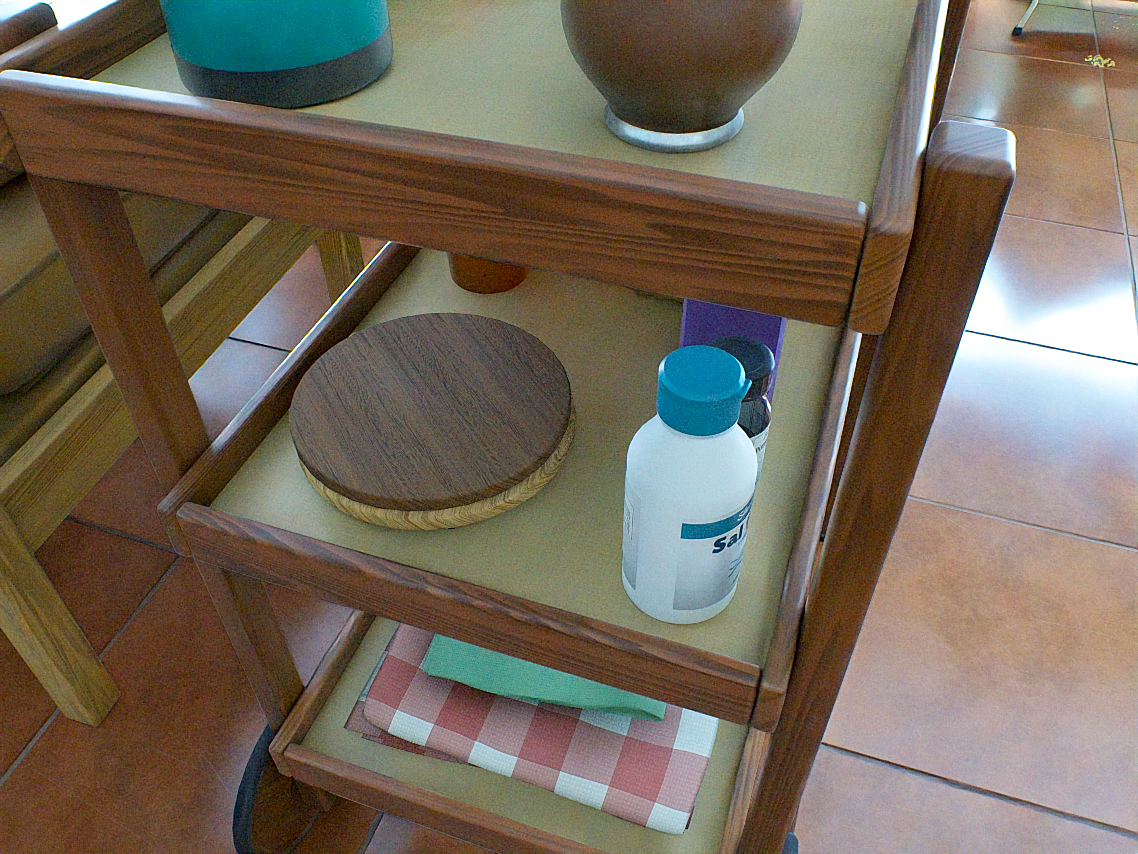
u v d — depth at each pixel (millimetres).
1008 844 894
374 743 748
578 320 688
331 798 863
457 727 733
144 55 423
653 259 309
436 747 723
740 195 286
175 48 376
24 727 993
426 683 762
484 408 571
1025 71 2156
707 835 693
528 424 560
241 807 785
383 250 717
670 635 494
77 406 896
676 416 417
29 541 859
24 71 361
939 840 899
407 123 370
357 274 1352
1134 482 1230
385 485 526
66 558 1158
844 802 928
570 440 568
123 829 914
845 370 611
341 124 322
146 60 419
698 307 549
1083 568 1130
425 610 504
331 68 373
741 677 451
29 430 882
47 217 443
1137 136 1927
